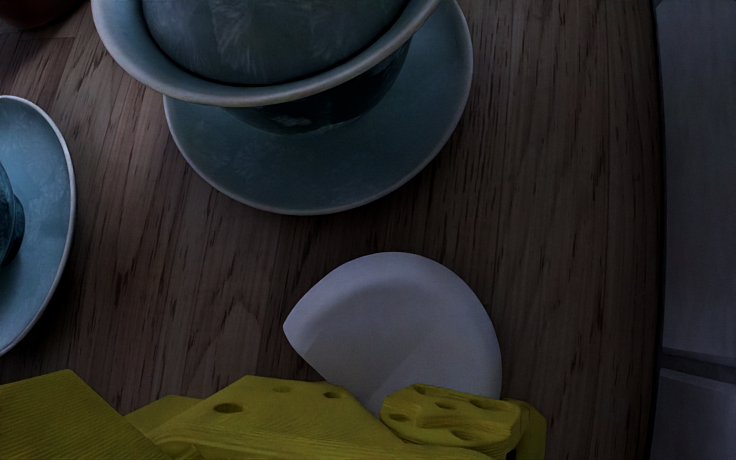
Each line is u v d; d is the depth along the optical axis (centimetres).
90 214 16.4
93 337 15.5
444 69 14.8
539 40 16.2
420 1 8.5
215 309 15.3
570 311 14.3
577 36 16.1
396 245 15.2
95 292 15.8
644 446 13.3
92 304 15.7
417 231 15.2
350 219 15.5
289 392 5.9
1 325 14.7
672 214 13.6
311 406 5.4
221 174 14.4
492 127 15.7
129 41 9.0
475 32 16.4
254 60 8.6
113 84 17.4
